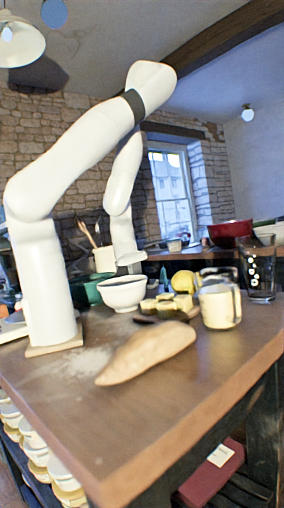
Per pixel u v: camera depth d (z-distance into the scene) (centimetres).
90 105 343.4
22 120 286.9
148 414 29.8
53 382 40.2
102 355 46.8
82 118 54.9
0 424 106.0
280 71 339.2
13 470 112.3
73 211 325.9
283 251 128.3
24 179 48.2
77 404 33.7
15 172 282.5
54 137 310.8
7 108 276.3
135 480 23.7
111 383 34.7
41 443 73.0
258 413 61.3
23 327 62.8
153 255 196.9
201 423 30.0
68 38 227.2
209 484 64.2
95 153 55.1
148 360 38.2
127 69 296.5
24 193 47.9
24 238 53.0
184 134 461.8
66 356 48.9
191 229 524.5
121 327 59.2
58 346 51.8
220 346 42.9
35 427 34.1
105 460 24.0
